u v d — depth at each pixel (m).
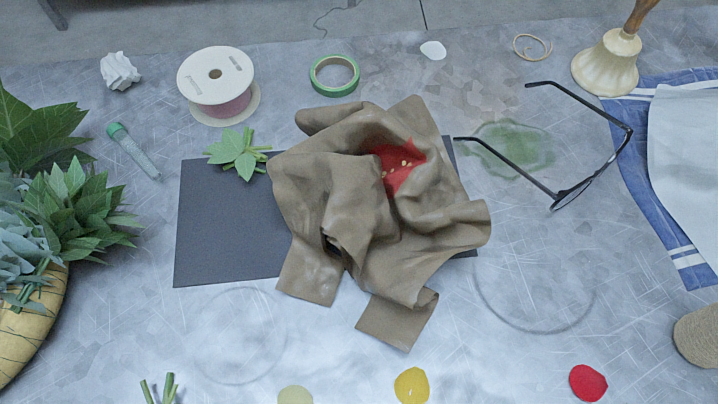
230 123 0.590
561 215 0.529
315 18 1.938
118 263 0.510
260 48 0.648
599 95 0.601
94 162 0.568
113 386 0.454
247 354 0.465
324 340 0.471
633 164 0.556
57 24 1.893
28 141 0.471
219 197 0.541
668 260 0.504
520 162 0.561
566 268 0.501
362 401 0.445
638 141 0.571
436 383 0.451
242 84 0.563
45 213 0.443
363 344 0.468
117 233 0.451
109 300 0.492
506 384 0.450
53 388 0.453
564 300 0.486
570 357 0.461
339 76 0.624
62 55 1.862
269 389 0.451
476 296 0.489
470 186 0.547
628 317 0.477
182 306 0.488
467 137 0.548
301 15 1.946
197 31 1.912
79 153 0.531
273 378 0.455
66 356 0.467
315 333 0.474
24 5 1.993
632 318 0.477
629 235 0.517
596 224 0.524
